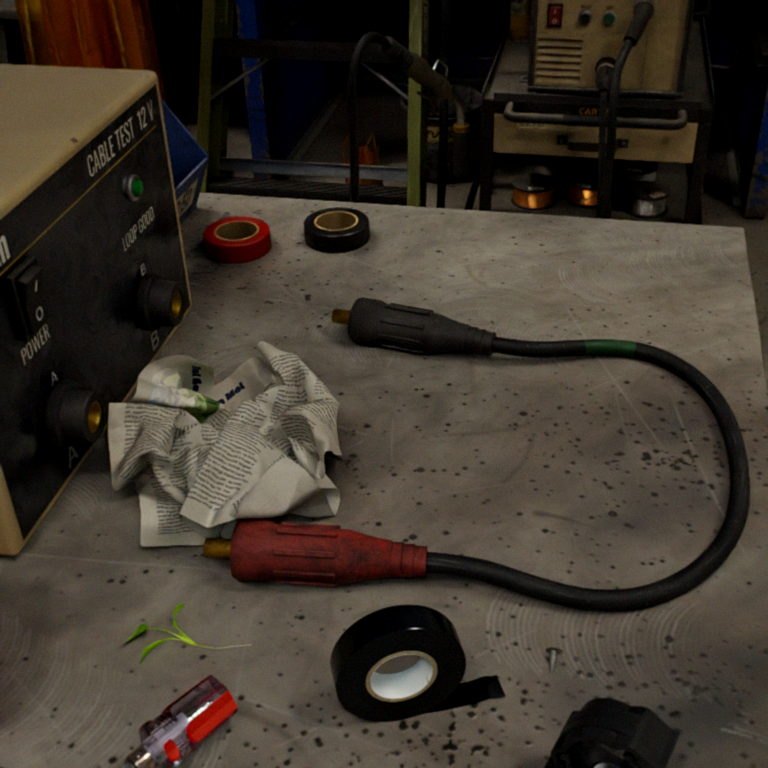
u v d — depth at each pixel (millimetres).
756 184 2947
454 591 642
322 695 581
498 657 599
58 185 674
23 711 577
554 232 1035
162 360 759
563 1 2041
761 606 626
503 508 703
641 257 988
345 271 981
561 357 852
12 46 4295
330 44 2374
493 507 704
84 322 726
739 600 630
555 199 2362
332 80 3848
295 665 598
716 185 3204
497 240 1024
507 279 960
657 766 475
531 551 669
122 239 772
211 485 659
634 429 771
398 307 853
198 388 796
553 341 837
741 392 805
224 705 551
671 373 829
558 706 570
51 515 710
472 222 1058
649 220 2271
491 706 571
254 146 3196
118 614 634
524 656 599
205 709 543
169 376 772
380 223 1062
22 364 651
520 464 741
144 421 722
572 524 689
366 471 739
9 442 645
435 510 704
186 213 1077
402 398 811
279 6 3171
